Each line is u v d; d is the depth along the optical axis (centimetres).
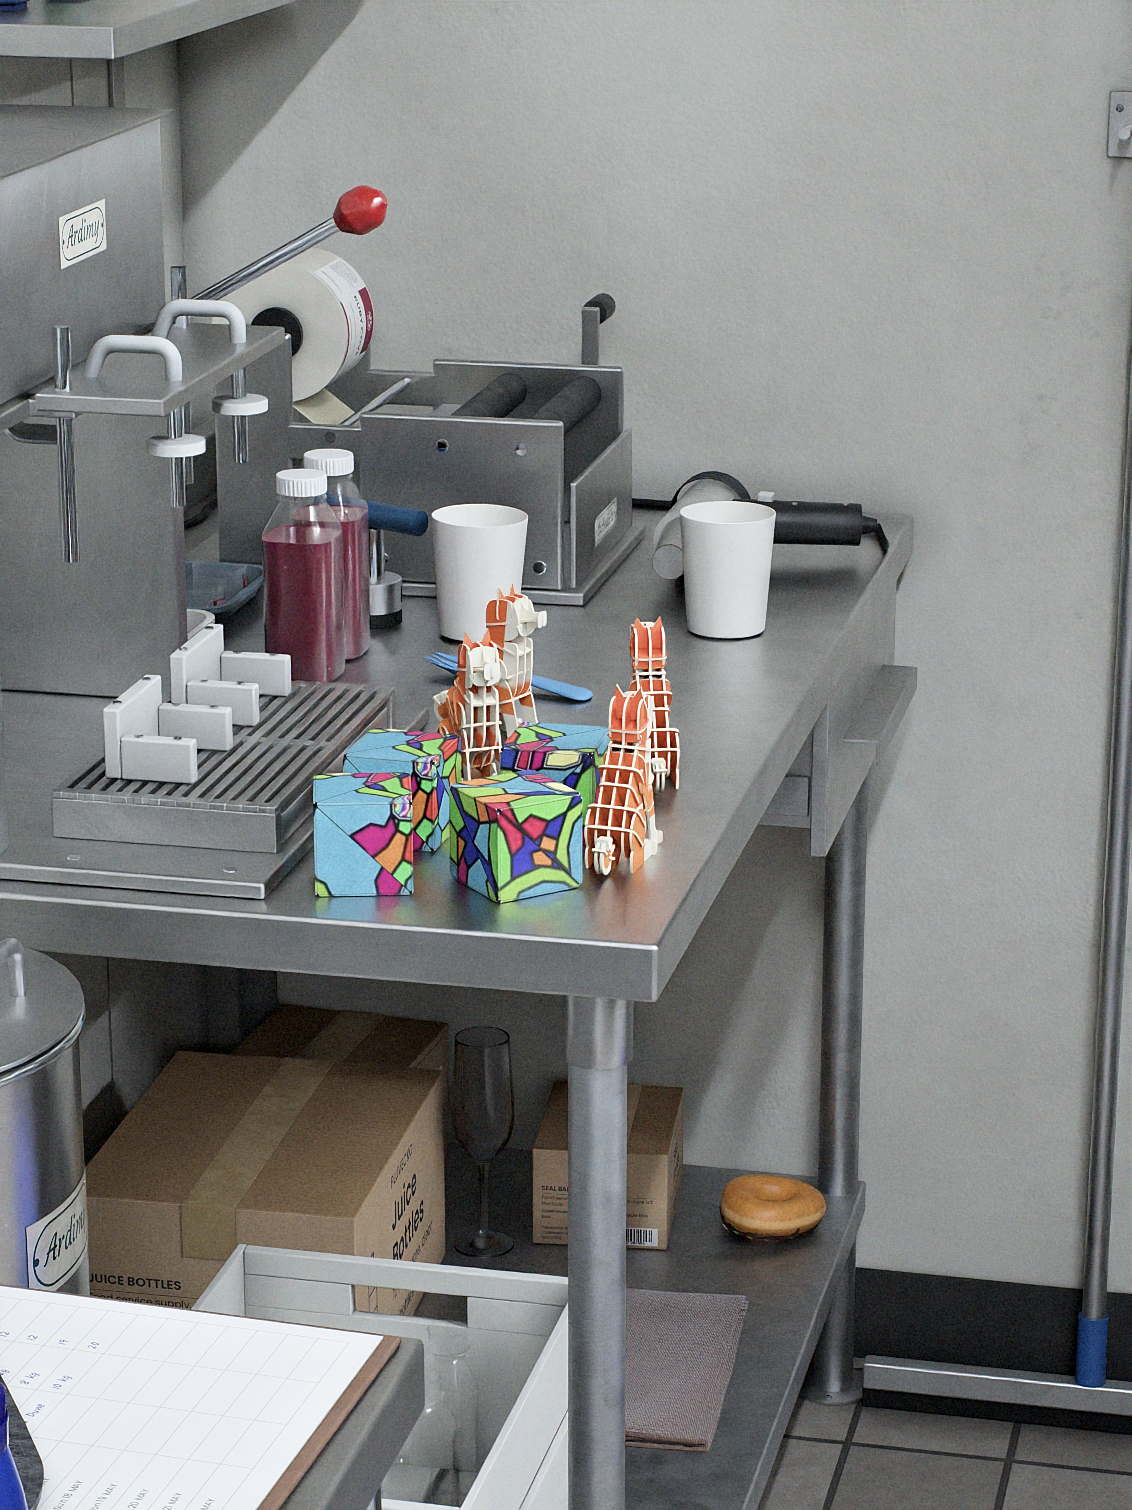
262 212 350.3
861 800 344.9
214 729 253.6
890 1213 366.3
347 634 292.0
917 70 332.1
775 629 302.2
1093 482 339.6
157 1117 327.3
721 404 345.6
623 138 340.2
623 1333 243.2
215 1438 165.6
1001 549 343.5
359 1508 166.6
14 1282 207.7
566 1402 290.0
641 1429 308.5
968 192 334.4
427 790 245.7
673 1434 307.7
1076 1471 348.4
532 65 340.1
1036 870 352.1
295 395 318.5
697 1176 361.2
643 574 319.9
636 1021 366.4
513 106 341.7
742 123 337.2
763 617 300.4
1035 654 345.8
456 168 344.7
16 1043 206.5
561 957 231.1
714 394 345.5
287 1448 164.7
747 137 337.5
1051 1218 362.4
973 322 337.8
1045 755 348.5
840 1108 353.9
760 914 360.0
